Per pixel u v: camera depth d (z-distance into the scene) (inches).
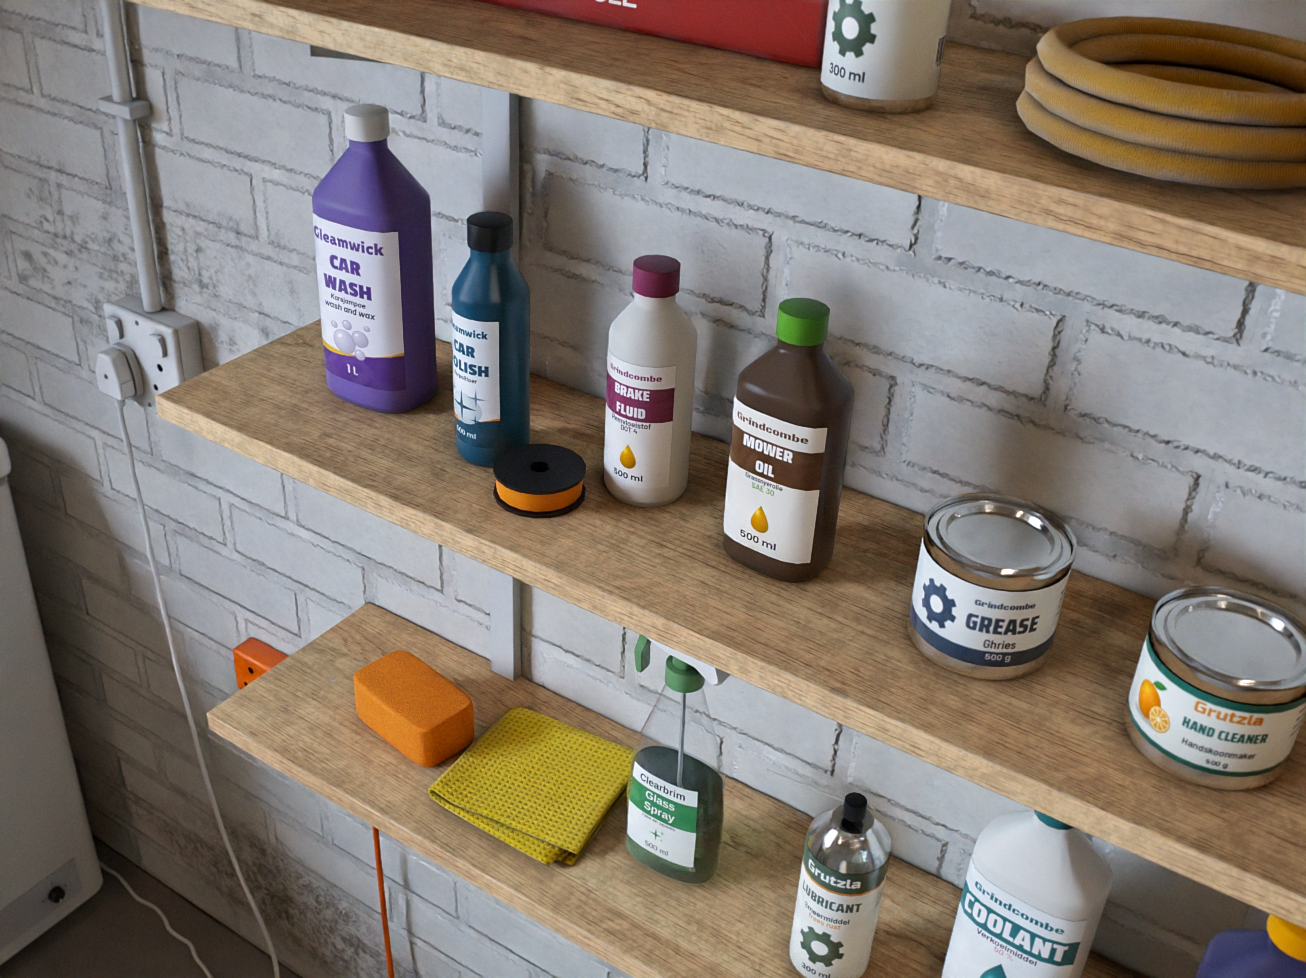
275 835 76.06
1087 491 39.70
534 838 49.43
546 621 55.45
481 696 56.34
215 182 55.46
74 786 79.94
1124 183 27.13
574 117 44.22
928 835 48.81
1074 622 38.60
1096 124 26.92
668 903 47.64
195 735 71.59
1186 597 34.67
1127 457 38.56
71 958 82.06
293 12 36.03
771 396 36.98
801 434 36.95
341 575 62.00
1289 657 32.82
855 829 42.09
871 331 41.47
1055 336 38.24
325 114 50.38
